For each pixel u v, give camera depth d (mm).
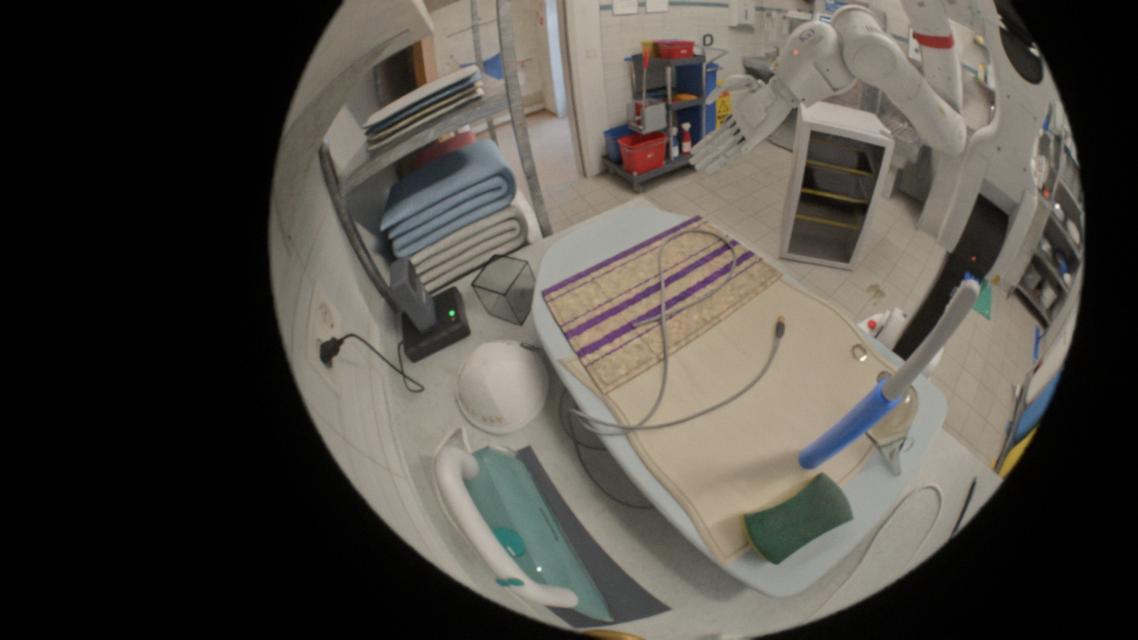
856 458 230
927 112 378
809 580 121
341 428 114
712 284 428
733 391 313
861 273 1799
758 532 170
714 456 257
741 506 211
